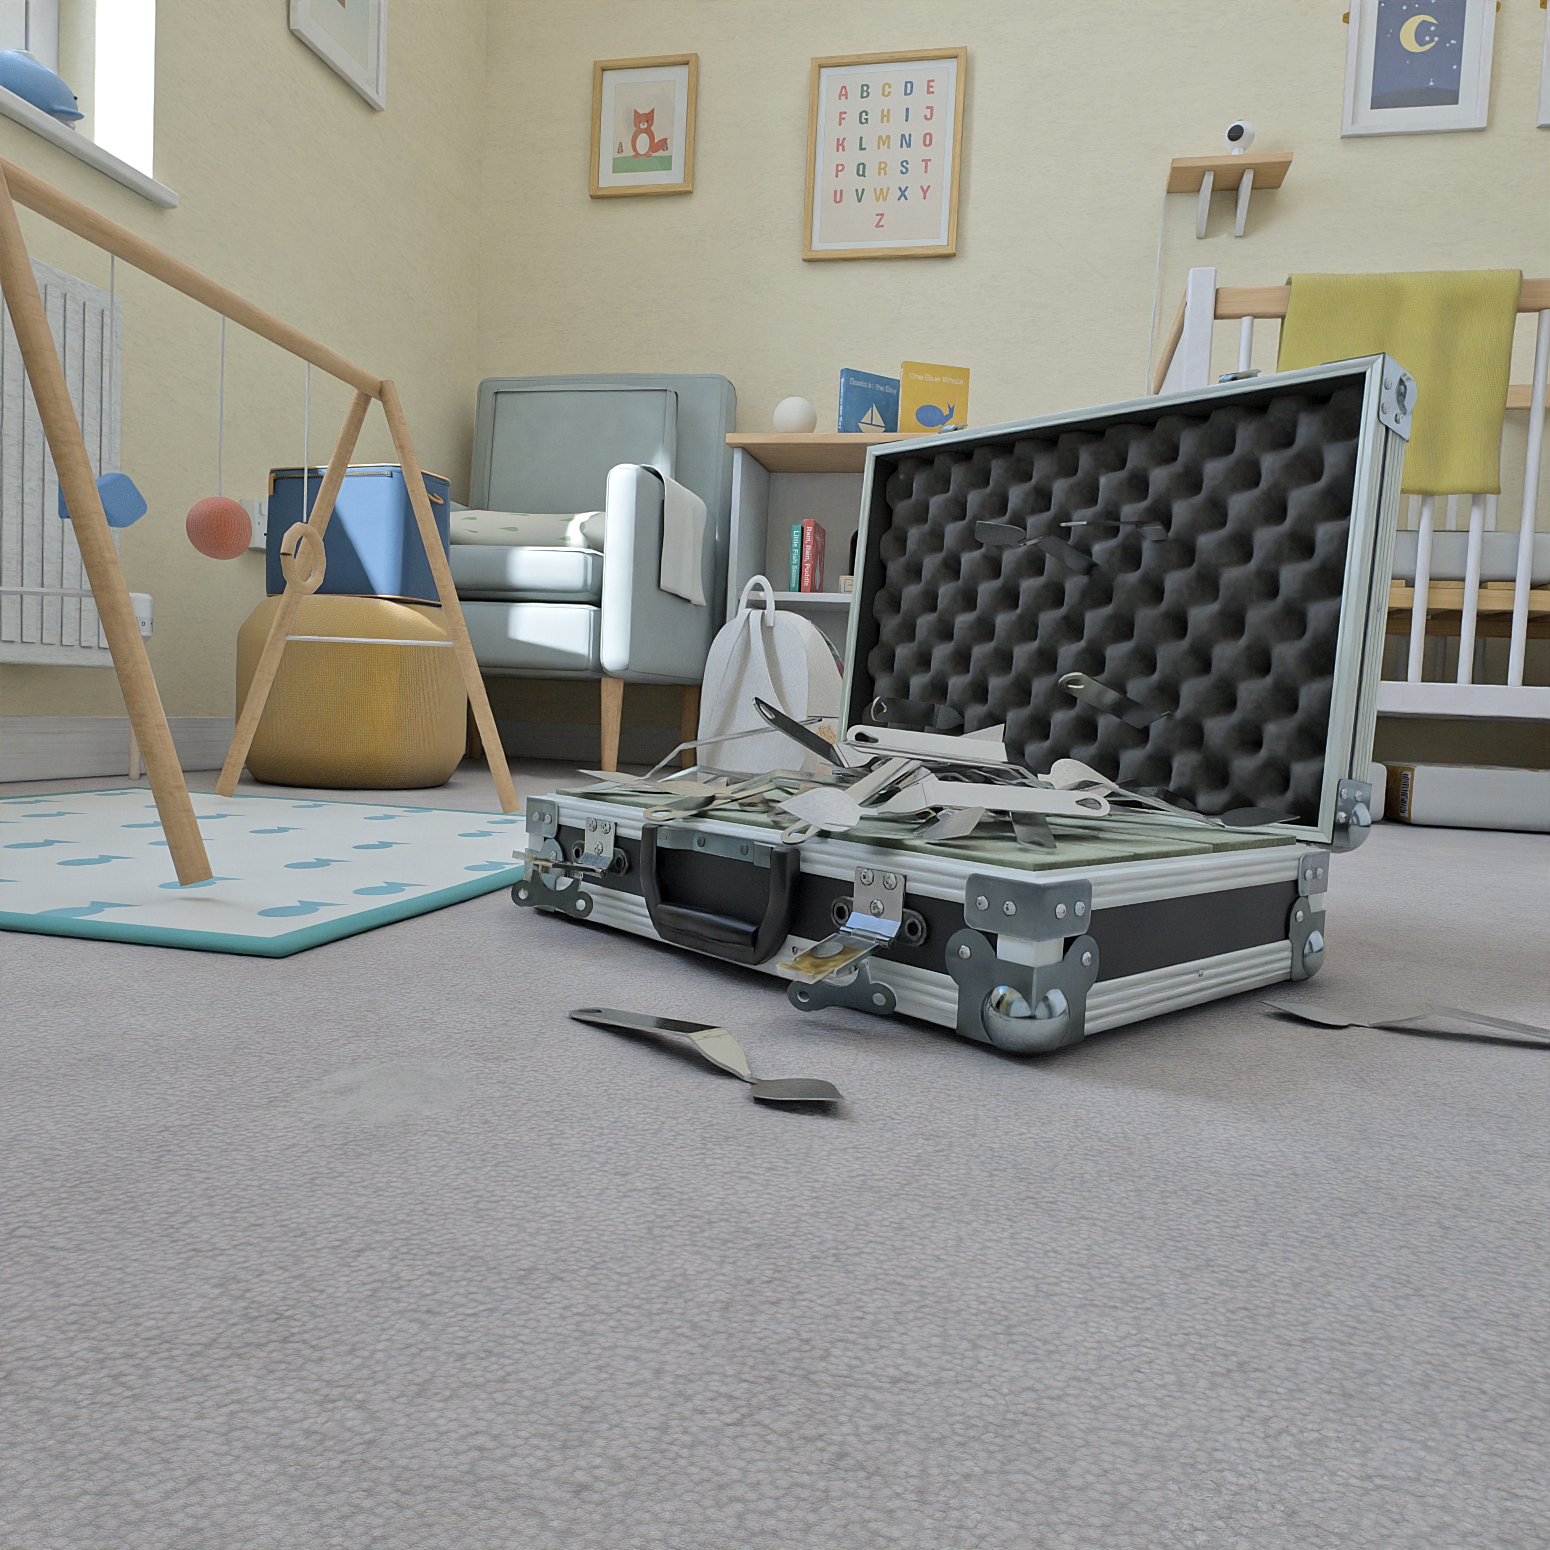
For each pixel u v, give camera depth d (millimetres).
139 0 1875
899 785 669
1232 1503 243
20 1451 241
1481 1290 342
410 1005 596
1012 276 2683
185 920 748
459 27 2799
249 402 2146
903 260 2734
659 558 2249
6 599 1563
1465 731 2524
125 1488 232
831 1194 388
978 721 985
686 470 2710
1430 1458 261
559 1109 456
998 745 721
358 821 1342
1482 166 2467
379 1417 258
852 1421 265
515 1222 357
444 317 2810
